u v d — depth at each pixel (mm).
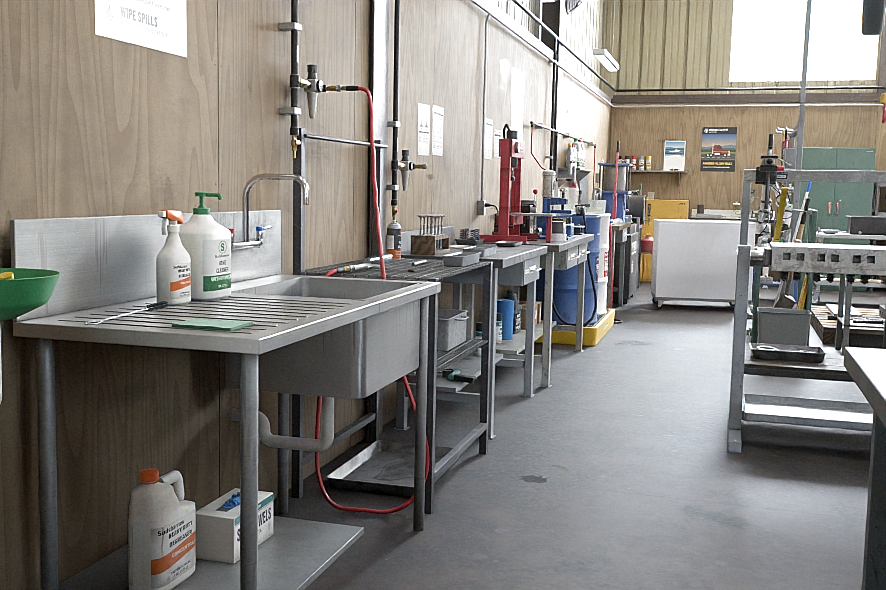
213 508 2659
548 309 5991
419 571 3123
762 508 3827
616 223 9888
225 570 2551
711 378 6461
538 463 4374
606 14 13673
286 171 3717
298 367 2924
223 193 3262
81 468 2609
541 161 8765
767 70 13140
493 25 6768
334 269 3659
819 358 5406
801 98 8151
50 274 2081
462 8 5983
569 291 7740
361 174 4478
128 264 2689
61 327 2246
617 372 6597
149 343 2184
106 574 2514
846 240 12435
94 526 2678
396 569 3136
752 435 4970
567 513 3711
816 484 4161
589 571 3155
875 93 12789
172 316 2428
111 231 2608
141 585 2381
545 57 8689
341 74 4190
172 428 3032
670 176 13440
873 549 2114
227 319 2392
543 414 5323
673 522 3639
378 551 3286
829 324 8243
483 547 3342
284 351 2933
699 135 13278
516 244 5594
